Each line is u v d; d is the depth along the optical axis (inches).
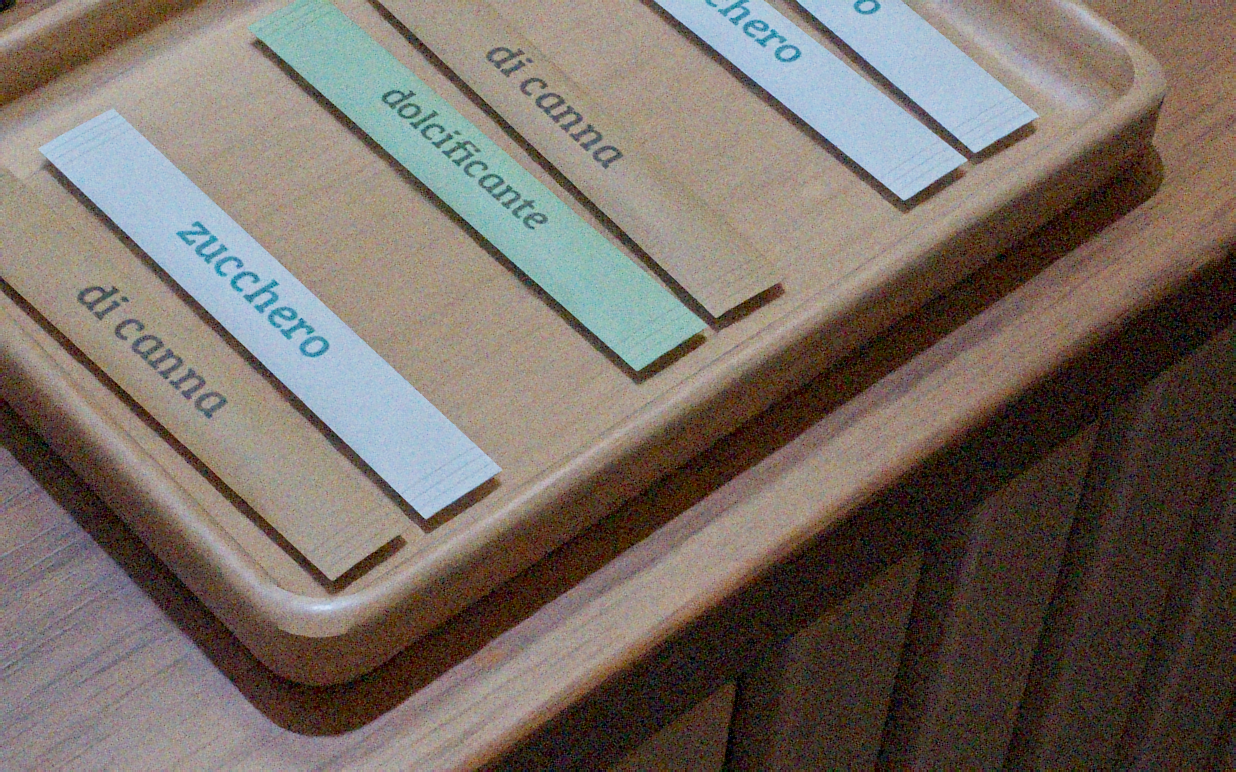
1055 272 22.11
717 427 20.54
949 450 21.15
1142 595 25.92
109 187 21.50
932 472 21.15
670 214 21.60
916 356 21.53
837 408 21.19
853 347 21.20
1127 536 24.75
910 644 24.01
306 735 19.26
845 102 22.40
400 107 22.10
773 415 21.12
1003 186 21.51
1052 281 22.05
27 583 19.86
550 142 22.03
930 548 23.12
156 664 19.53
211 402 20.30
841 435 21.04
